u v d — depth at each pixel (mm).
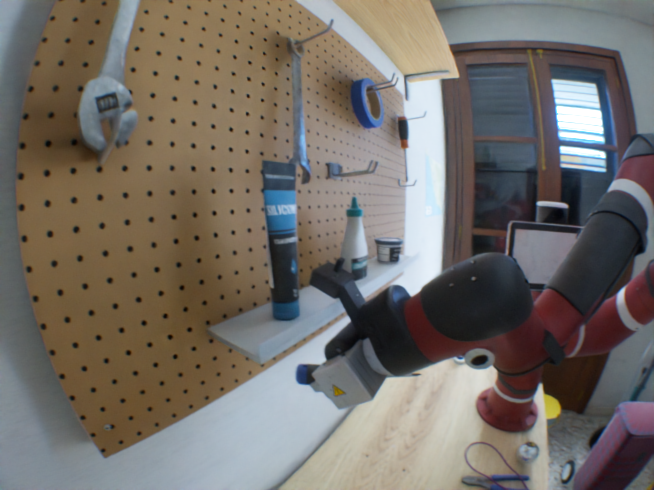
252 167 321
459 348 232
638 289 279
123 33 137
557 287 262
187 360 266
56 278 147
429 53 645
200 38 219
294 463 499
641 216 186
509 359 237
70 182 150
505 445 476
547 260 492
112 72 143
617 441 481
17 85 88
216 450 321
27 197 118
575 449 920
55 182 138
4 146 96
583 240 252
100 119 145
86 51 125
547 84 1095
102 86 138
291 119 367
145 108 195
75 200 157
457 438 541
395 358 269
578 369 1238
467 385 750
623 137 859
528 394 519
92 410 165
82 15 104
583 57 869
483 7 1145
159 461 239
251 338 270
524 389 520
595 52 783
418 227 1080
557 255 481
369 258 641
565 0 722
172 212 241
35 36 80
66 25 95
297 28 340
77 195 158
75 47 114
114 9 127
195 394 274
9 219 114
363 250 457
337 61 444
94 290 178
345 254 444
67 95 127
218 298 299
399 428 609
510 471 394
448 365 878
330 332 567
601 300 221
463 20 1264
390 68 719
